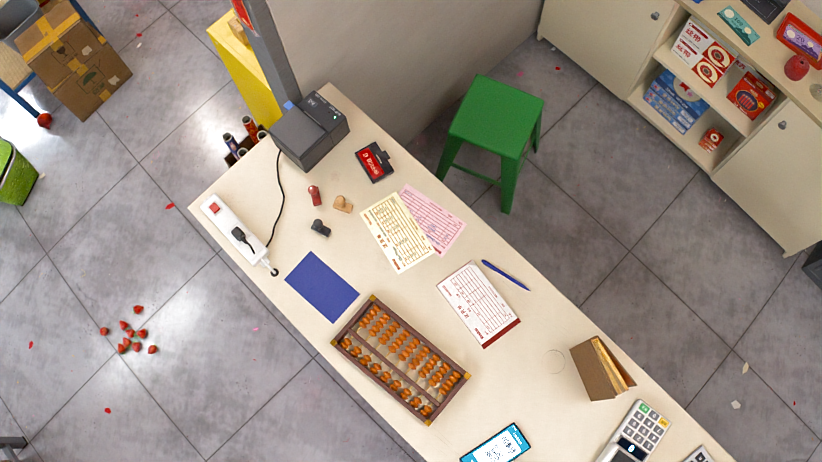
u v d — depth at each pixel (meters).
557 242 2.519
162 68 2.790
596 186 2.583
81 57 2.435
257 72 1.901
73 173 2.651
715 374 2.354
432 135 2.658
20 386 2.382
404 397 1.443
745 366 2.358
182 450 2.312
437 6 1.915
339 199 1.540
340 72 1.779
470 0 2.056
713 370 2.359
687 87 2.446
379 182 1.618
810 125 1.821
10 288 2.505
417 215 1.591
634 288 2.460
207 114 2.712
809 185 2.022
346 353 1.468
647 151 2.624
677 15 2.058
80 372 2.400
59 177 2.648
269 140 1.658
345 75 1.815
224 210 1.574
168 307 2.473
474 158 2.626
